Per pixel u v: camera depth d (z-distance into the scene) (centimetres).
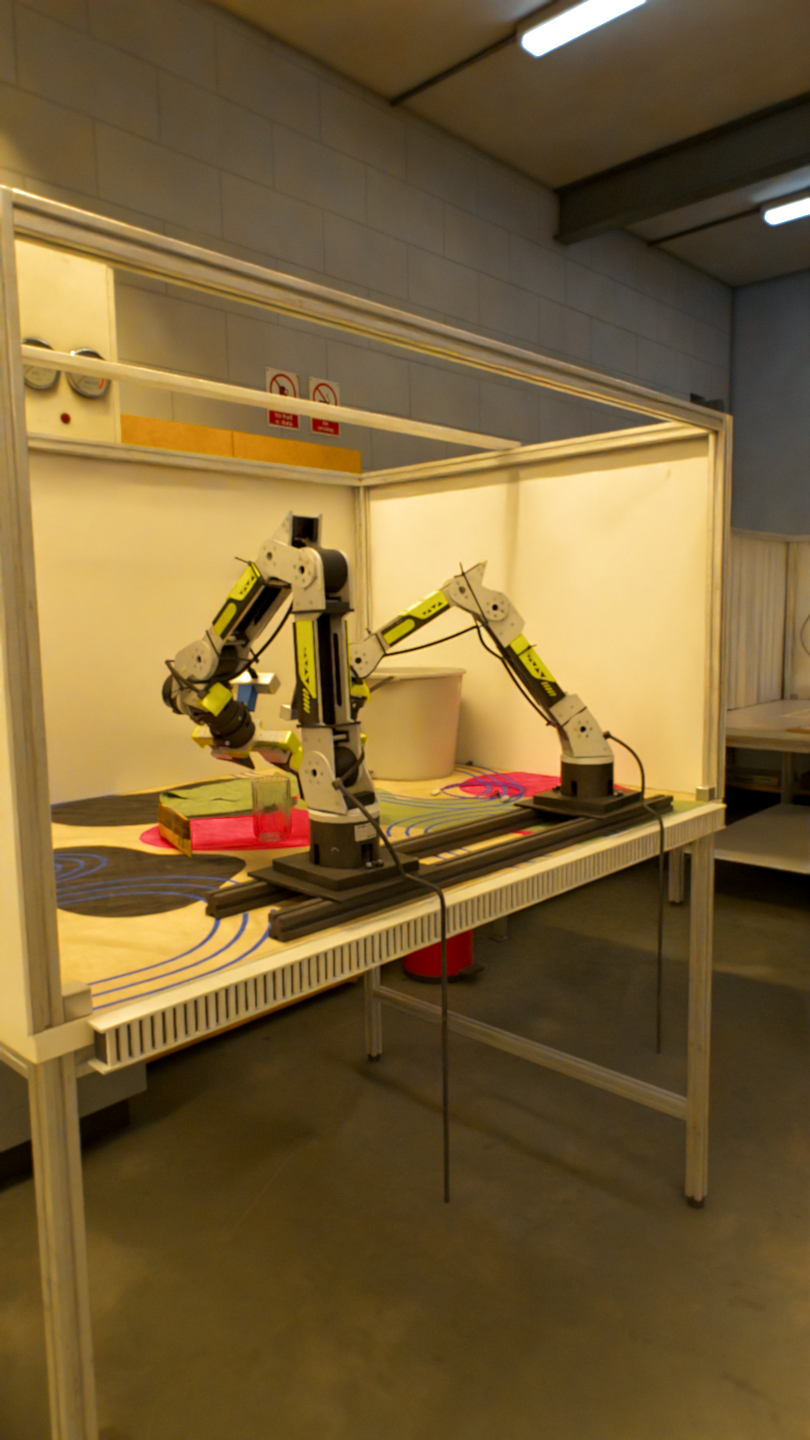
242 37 310.4
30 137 262.2
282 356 331.3
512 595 216.9
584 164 415.1
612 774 163.7
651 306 511.3
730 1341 159.2
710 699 183.4
